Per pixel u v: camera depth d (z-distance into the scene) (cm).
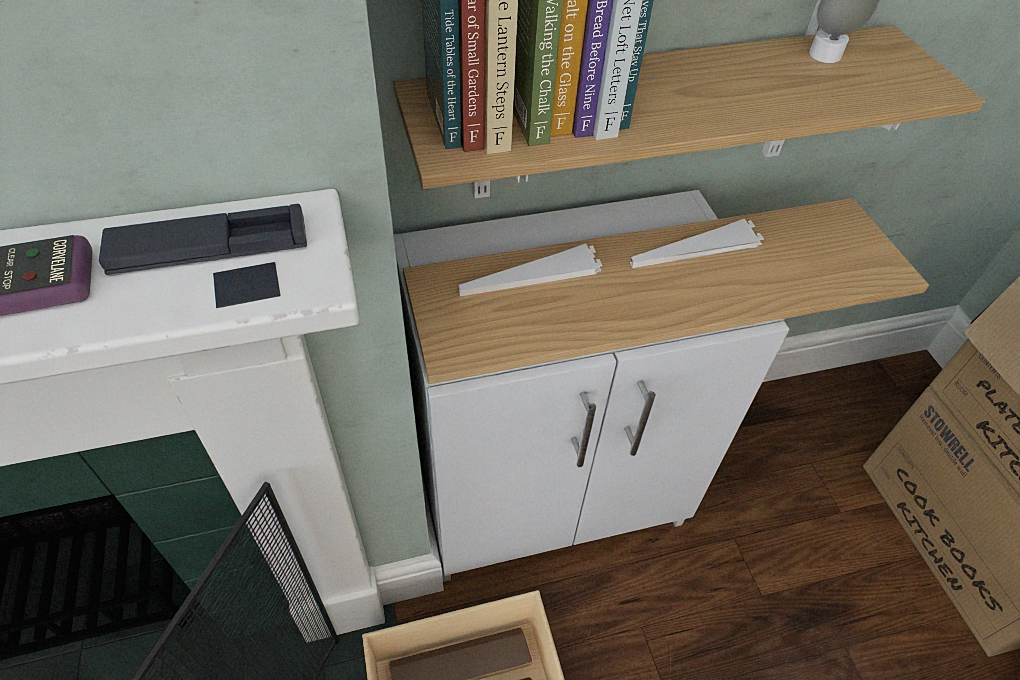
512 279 110.5
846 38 106.8
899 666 148.8
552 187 125.7
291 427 92.9
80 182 65.0
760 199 141.7
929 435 154.9
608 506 143.3
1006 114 141.3
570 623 151.7
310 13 58.9
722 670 146.9
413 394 140.4
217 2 56.6
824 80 104.7
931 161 146.1
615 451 126.3
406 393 101.3
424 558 143.0
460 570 148.7
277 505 101.5
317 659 145.6
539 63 83.8
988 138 145.3
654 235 120.0
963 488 148.4
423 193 119.6
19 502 95.8
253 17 58.1
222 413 87.3
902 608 156.4
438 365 101.1
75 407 80.8
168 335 59.3
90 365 59.5
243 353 80.3
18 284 59.0
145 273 63.4
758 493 172.7
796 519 168.7
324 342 89.0
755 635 151.5
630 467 132.5
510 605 139.9
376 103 66.4
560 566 159.4
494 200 124.6
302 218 66.1
